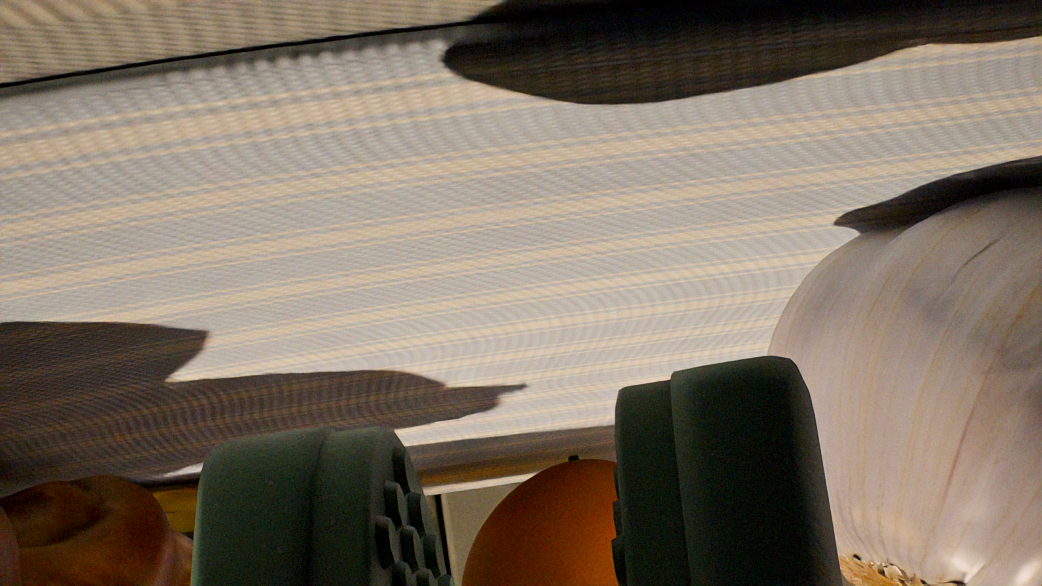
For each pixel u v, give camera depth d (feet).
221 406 0.992
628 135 0.570
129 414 0.974
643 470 0.419
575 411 1.232
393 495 0.441
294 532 0.421
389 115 0.510
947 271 0.680
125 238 0.611
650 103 0.536
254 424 1.076
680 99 0.536
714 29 0.478
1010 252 0.682
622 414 0.432
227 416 1.031
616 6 0.468
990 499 0.657
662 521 0.410
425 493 1.623
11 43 0.432
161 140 0.502
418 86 0.489
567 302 0.840
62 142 0.491
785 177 0.662
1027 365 0.651
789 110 0.567
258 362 0.877
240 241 0.638
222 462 0.440
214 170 0.540
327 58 0.459
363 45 0.459
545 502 1.436
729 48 0.495
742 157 0.623
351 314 0.794
